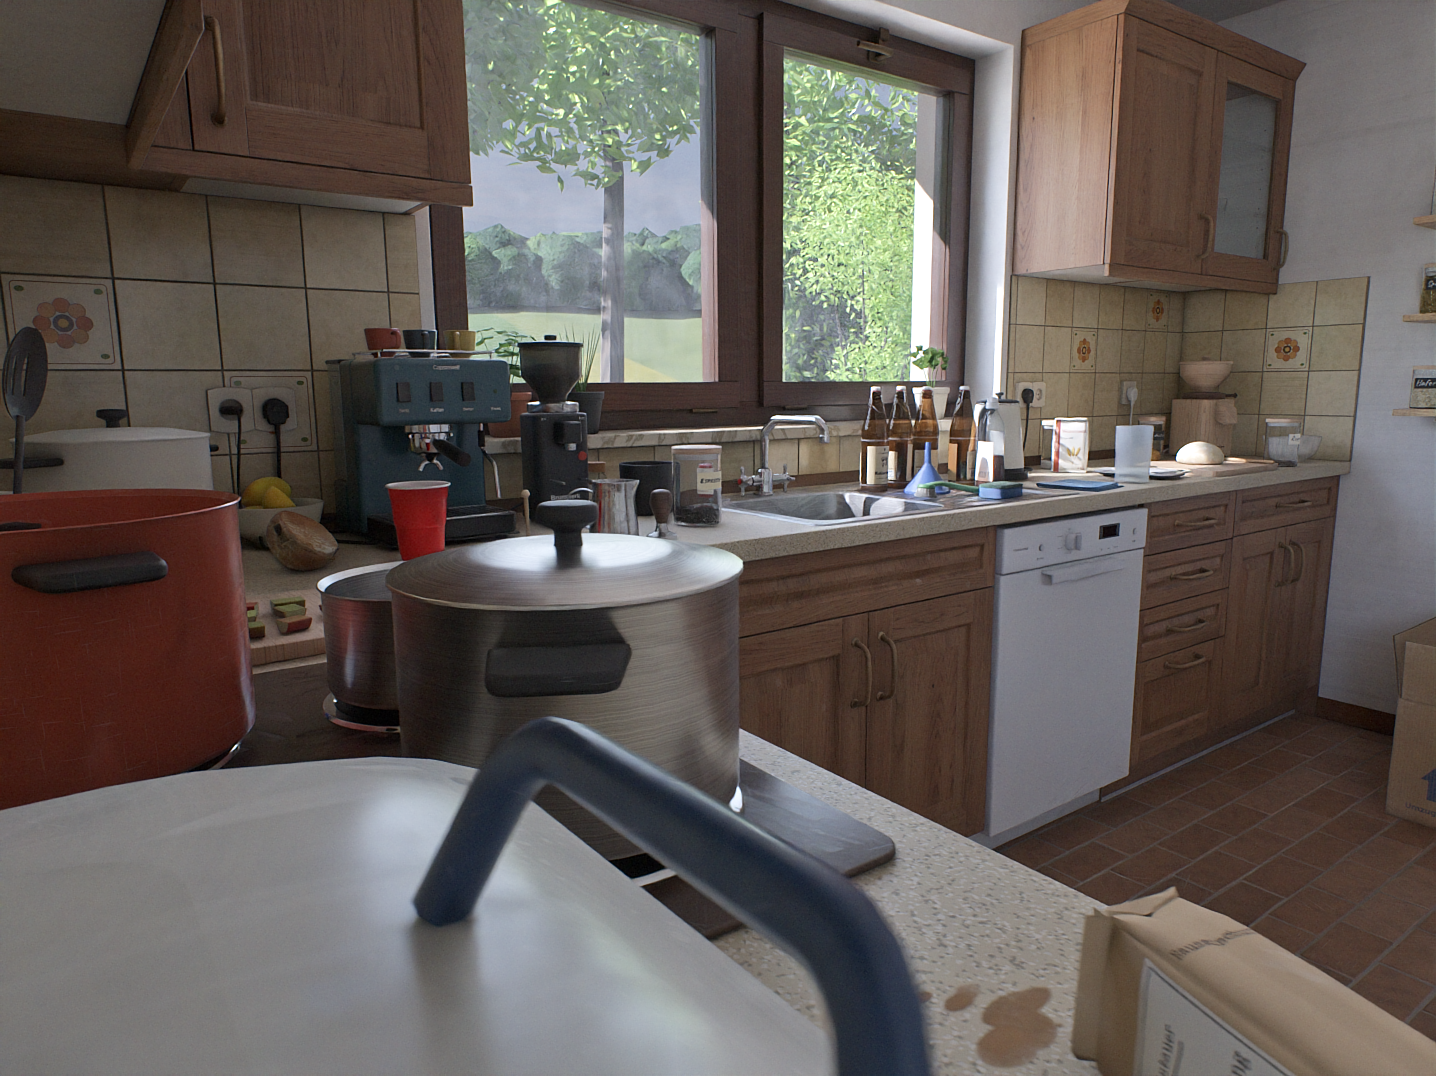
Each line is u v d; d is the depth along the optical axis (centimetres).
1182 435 331.5
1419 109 285.6
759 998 15.1
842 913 9.1
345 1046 11.6
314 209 170.5
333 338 175.2
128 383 157.1
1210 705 278.9
